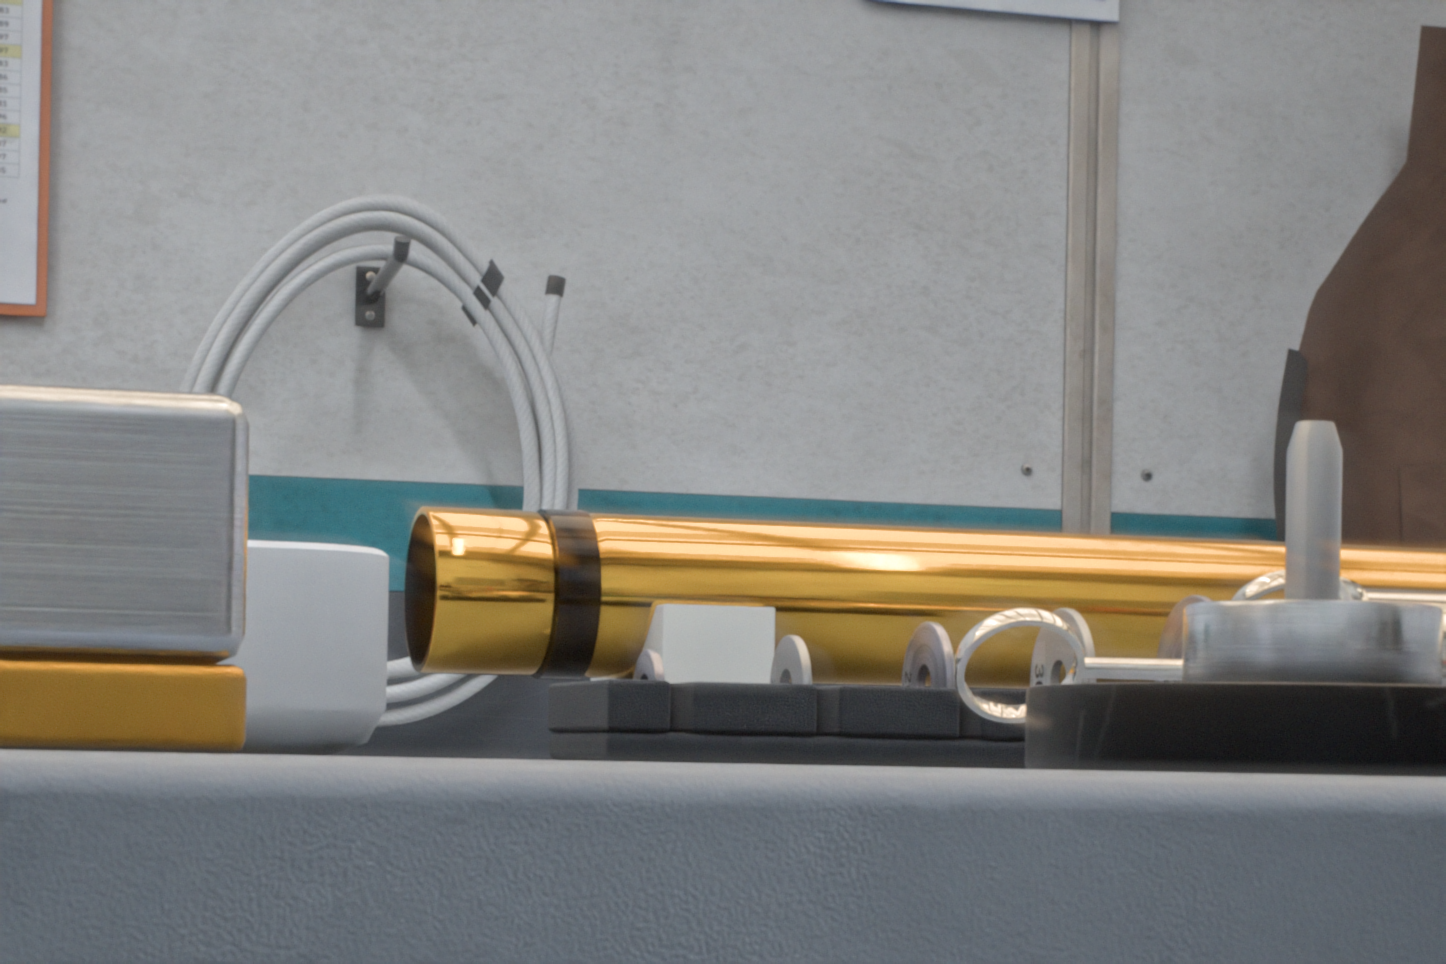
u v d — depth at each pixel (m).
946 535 0.814
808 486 2.296
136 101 2.164
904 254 2.317
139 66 2.165
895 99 2.315
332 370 2.201
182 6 2.173
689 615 0.770
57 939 0.120
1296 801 0.134
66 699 0.199
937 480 2.324
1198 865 0.132
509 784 0.125
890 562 0.801
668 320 2.268
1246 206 2.392
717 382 2.278
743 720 0.596
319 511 2.198
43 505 0.198
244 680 0.202
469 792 0.124
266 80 2.189
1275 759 0.396
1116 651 0.819
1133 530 2.366
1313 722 0.395
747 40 2.284
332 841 0.122
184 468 0.201
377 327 2.210
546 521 0.786
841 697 0.602
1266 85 2.397
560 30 2.246
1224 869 0.133
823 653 0.799
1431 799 0.136
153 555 0.200
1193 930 0.132
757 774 0.128
